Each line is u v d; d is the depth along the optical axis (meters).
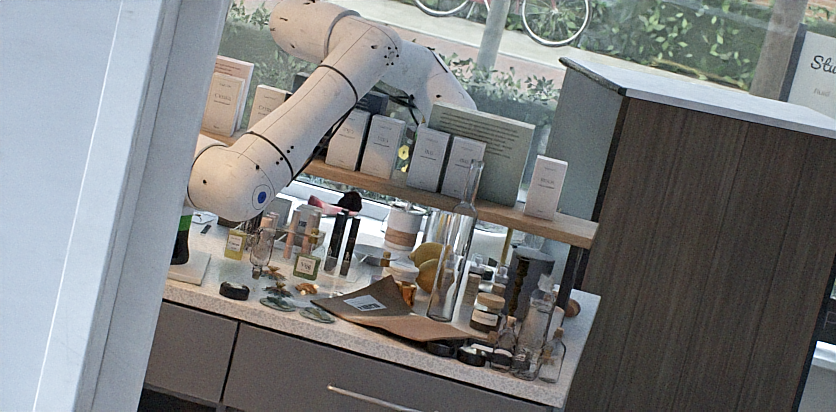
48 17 2.218
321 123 4.011
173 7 2.220
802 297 5.272
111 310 2.300
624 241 5.103
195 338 3.955
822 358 6.754
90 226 2.228
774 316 5.263
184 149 2.266
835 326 6.880
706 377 5.253
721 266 5.190
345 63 4.056
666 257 5.144
